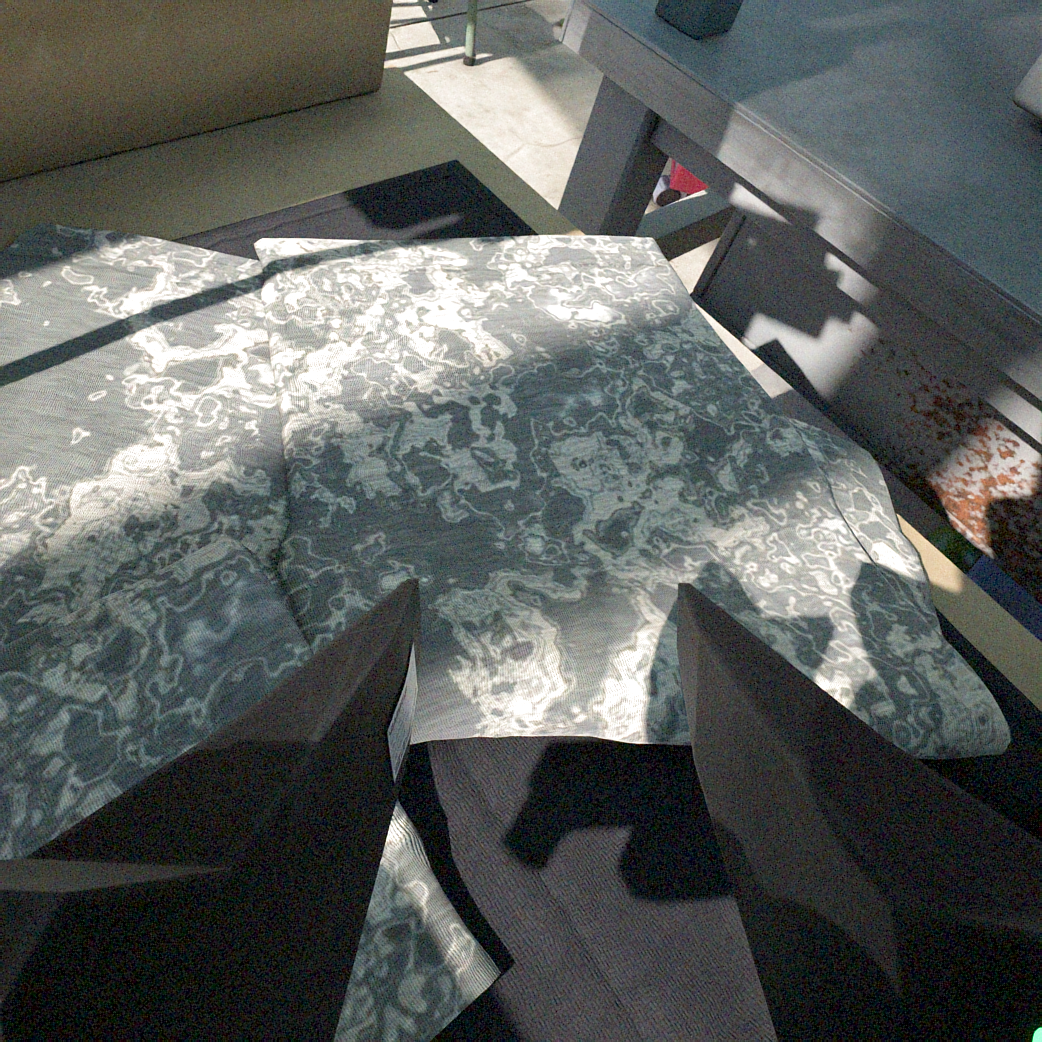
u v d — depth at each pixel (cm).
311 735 8.2
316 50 34.6
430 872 17.4
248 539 21.7
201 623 18.3
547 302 29.7
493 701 18.5
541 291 30.1
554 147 181.2
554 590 20.7
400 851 17.3
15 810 15.9
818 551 24.1
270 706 8.7
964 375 38.3
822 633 21.4
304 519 21.9
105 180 31.1
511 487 23.8
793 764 7.6
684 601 11.1
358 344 26.4
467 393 25.9
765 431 26.9
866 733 8.0
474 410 25.5
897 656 21.2
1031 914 5.5
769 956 8.4
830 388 49.2
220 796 7.3
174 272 27.6
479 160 36.1
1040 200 38.2
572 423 25.8
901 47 47.1
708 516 24.3
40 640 17.4
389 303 27.9
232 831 6.8
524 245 31.9
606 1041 16.4
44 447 22.6
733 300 52.5
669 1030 16.6
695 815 19.5
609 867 18.4
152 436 23.4
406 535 22.0
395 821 17.5
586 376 27.2
